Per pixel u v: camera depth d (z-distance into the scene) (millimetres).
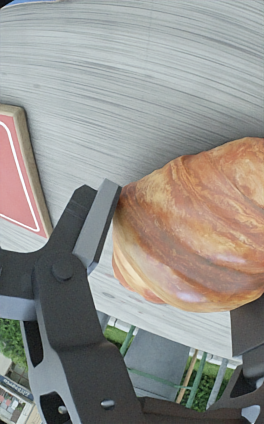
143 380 1222
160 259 82
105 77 86
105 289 224
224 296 81
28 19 74
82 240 69
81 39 77
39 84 97
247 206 69
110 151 110
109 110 96
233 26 58
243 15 54
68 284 58
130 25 69
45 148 124
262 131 79
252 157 67
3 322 3191
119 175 119
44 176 140
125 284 140
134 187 98
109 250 171
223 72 70
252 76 68
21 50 86
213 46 66
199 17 60
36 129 116
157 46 72
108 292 227
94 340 52
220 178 72
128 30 70
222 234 73
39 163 134
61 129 111
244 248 72
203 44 66
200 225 75
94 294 245
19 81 98
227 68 69
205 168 76
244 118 79
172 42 69
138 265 89
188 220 77
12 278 57
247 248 71
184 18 62
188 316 204
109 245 167
